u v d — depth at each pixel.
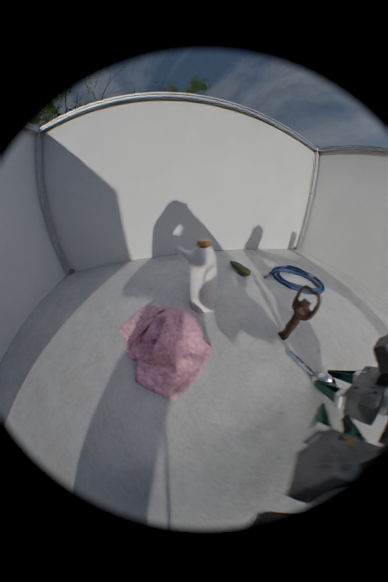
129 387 0.178
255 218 0.743
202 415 0.151
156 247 0.689
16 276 0.206
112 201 0.470
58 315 0.296
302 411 0.134
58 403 0.106
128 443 0.098
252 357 0.238
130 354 0.214
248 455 0.094
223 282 0.483
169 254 0.738
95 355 0.217
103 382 0.174
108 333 0.273
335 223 0.601
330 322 0.297
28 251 0.265
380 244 0.336
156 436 0.117
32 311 0.283
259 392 0.178
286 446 0.093
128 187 0.459
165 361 0.203
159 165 0.440
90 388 0.157
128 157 0.370
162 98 0.201
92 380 0.171
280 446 0.095
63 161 0.235
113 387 0.171
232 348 0.258
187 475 0.070
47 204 0.313
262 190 0.635
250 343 0.267
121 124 0.246
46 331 0.233
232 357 0.240
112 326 0.292
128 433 0.112
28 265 0.271
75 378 0.162
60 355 0.191
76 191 0.363
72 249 0.513
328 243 0.700
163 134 0.344
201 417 0.149
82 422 0.100
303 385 0.173
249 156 0.493
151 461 0.082
